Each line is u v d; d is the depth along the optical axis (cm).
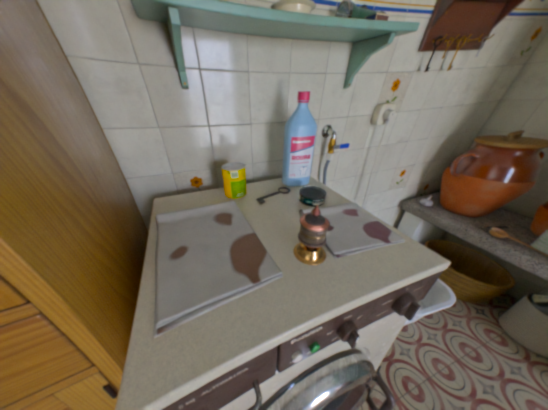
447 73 96.5
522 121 116.6
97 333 34.5
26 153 28.4
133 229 60.0
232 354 27.8
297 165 68.3
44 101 35.2
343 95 80.8
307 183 74.0
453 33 85.3
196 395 27.8
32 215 26.7
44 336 30.2
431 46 84.1
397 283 37.9
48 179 30.9
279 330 30.2
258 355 30.1
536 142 99.0
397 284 37.9
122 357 41.1
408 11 75.2
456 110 111.9
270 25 49.8
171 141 64.7
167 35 53.2
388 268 40.7
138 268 57.5
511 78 115.3
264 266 39.5
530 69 112.5
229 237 47.2
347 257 42.9
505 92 119.5
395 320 51.4
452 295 105.6
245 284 35.9
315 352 39.1
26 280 25.5
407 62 85.2
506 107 120.3
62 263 29.7
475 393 94.7
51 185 31.1
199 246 44.6
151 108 58.8
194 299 33.6
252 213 57.2
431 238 151.1
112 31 49.8
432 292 115.2
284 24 48.9
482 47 94.8
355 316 38.3
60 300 28.4
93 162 45.5
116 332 40.2
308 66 70.1
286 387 46.2
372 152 103.5
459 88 104.4
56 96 39.0
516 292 132.8
